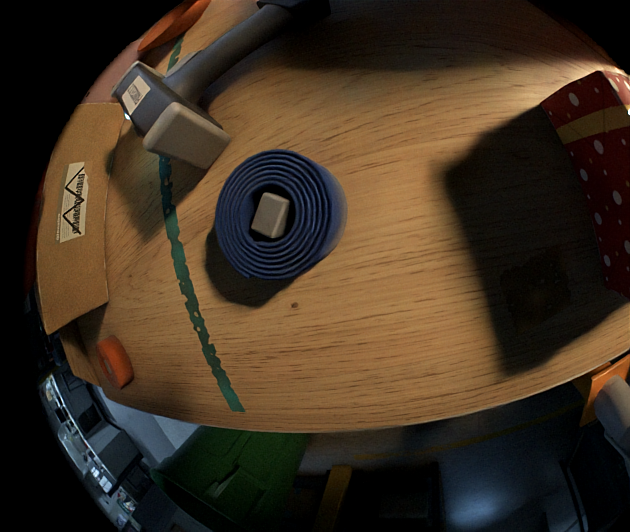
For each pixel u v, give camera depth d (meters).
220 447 0.820
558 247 0.147
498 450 1.225
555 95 0.093
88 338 0.276
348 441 1.318
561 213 0.140
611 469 0.570
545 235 0.147
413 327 0.177
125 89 0.076
